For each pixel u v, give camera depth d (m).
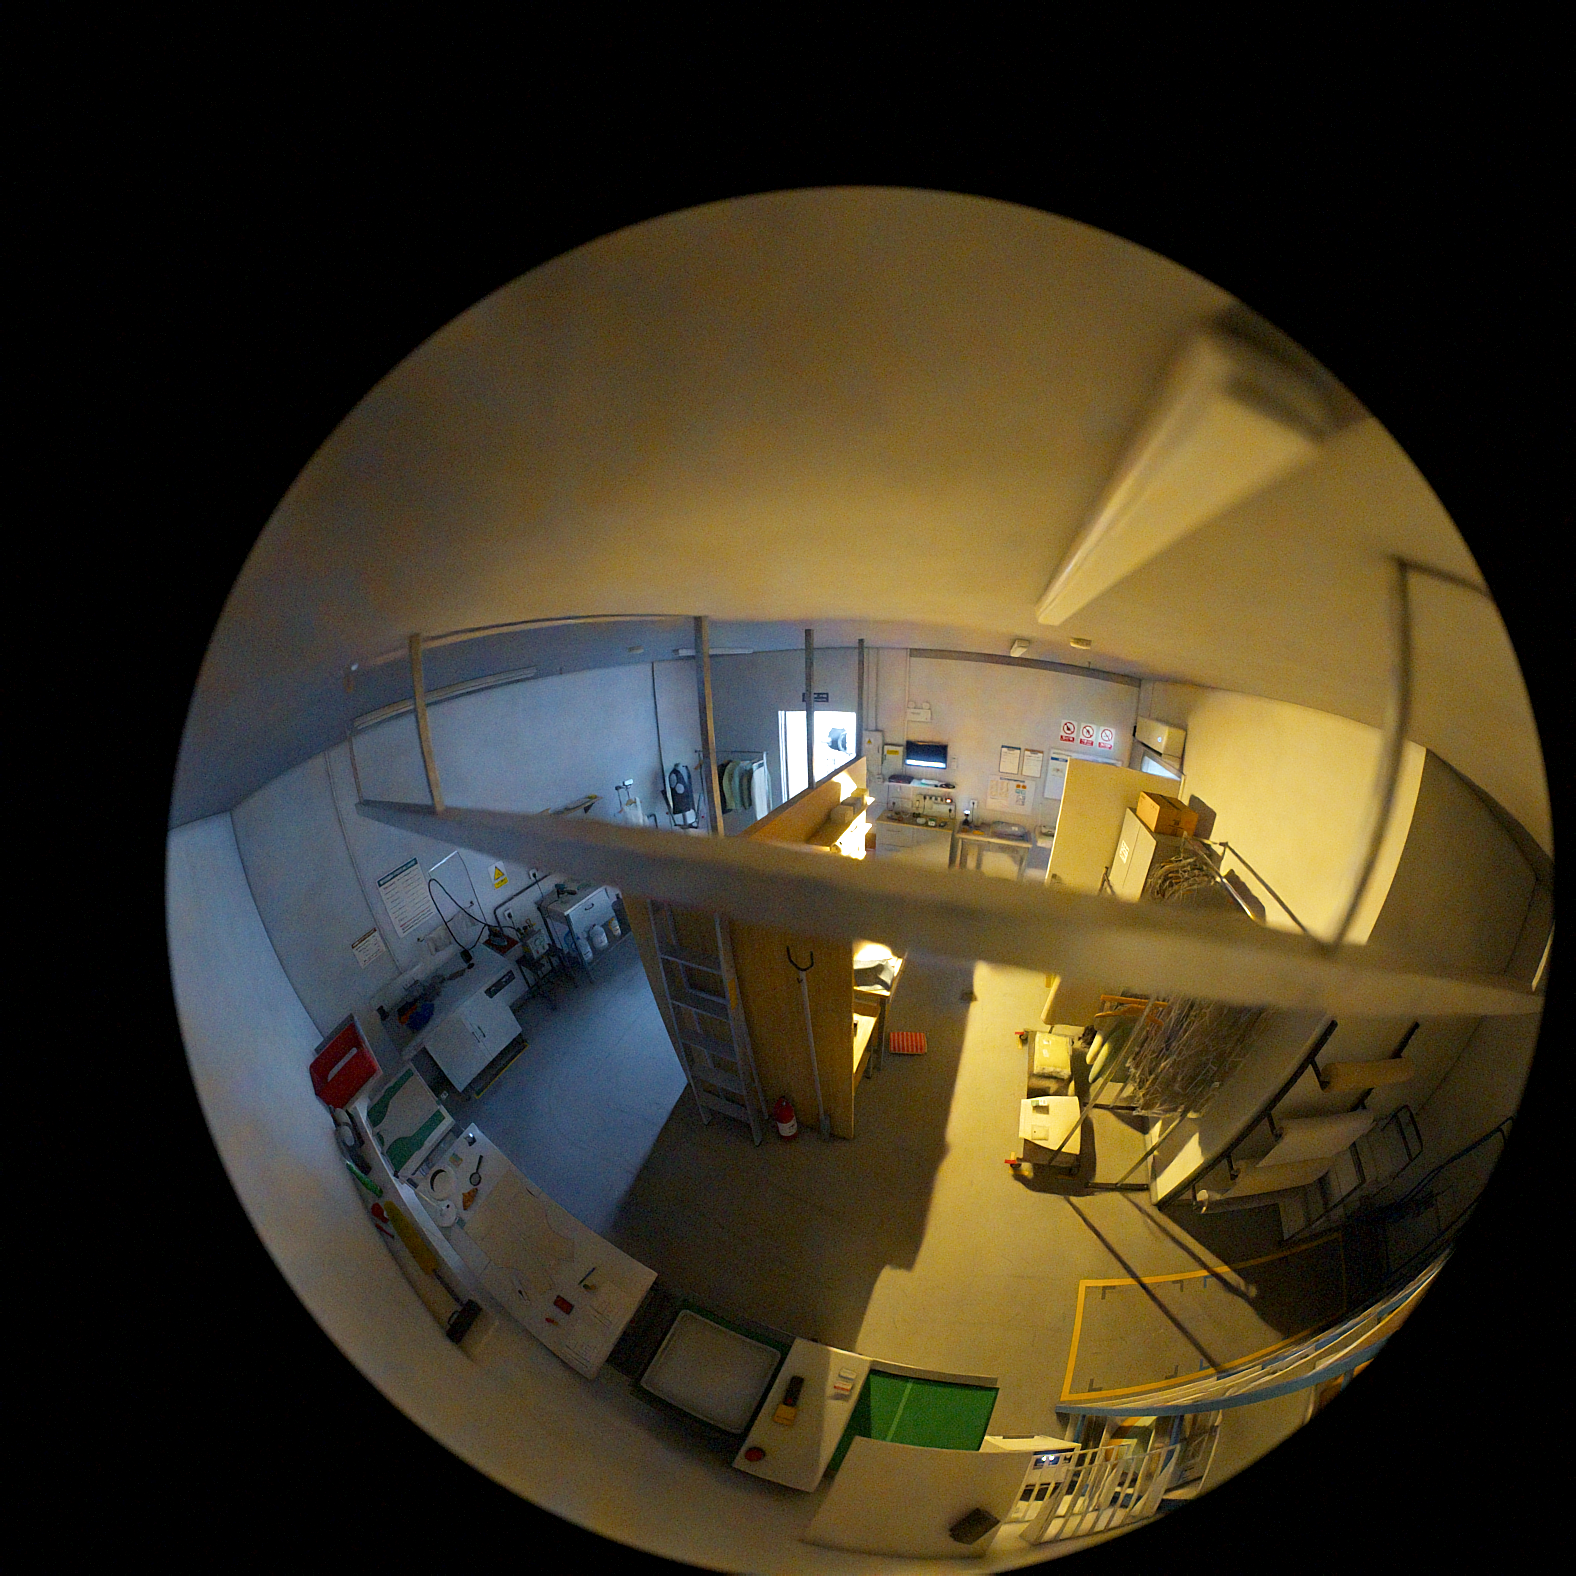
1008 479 0.293
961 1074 2.989
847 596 1.141
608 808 4.235
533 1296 0.831
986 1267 1.699
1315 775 1.172
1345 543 0.100
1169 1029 1.728
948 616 1.507
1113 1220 1.809
